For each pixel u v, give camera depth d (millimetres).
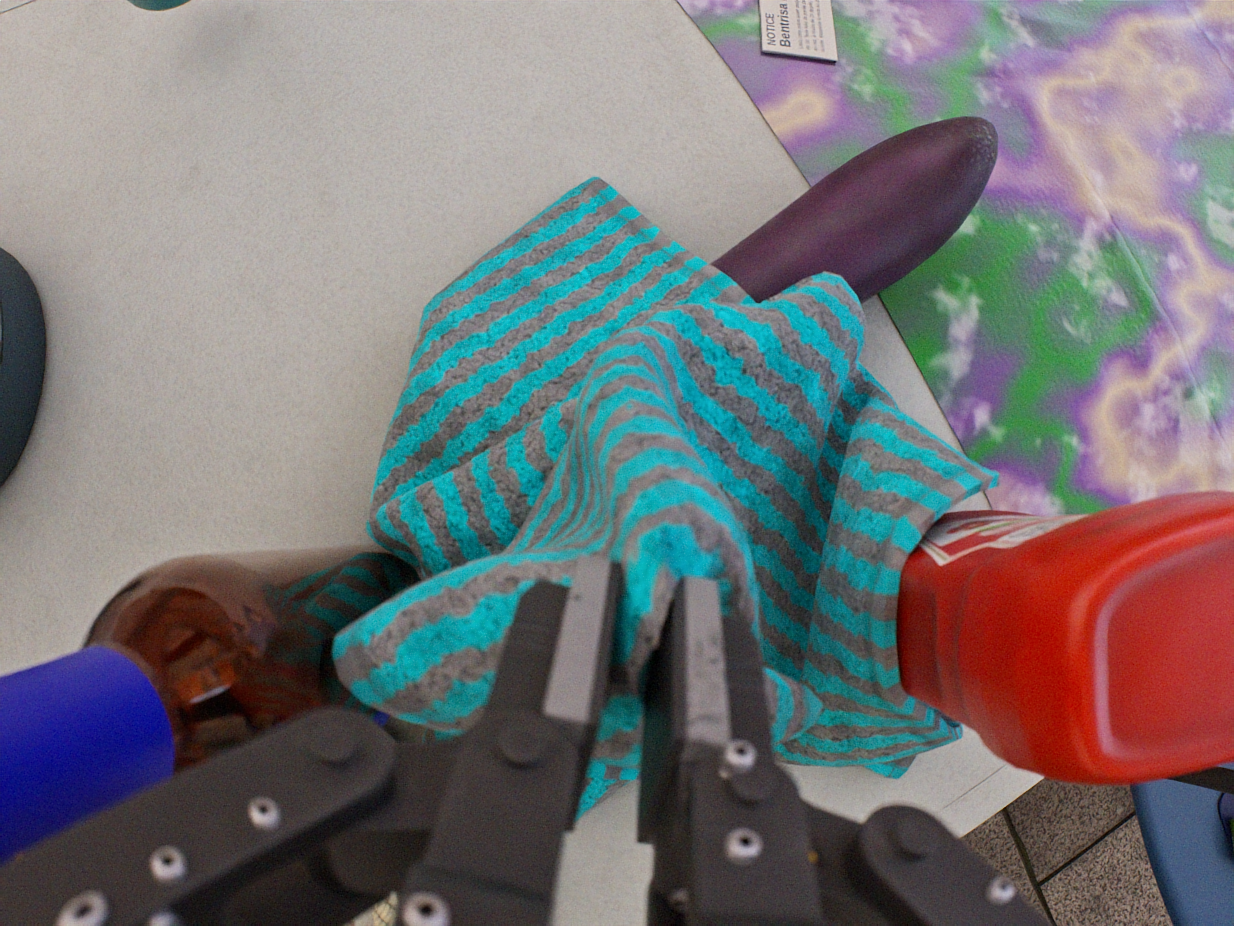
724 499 134
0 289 236
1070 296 274
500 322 233
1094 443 267
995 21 290
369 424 263
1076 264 276
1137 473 267
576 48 282
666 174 276
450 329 232
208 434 261
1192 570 98
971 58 286
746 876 59
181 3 238
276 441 261
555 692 80
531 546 187
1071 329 272
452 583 132
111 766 79
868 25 286
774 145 278
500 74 279
